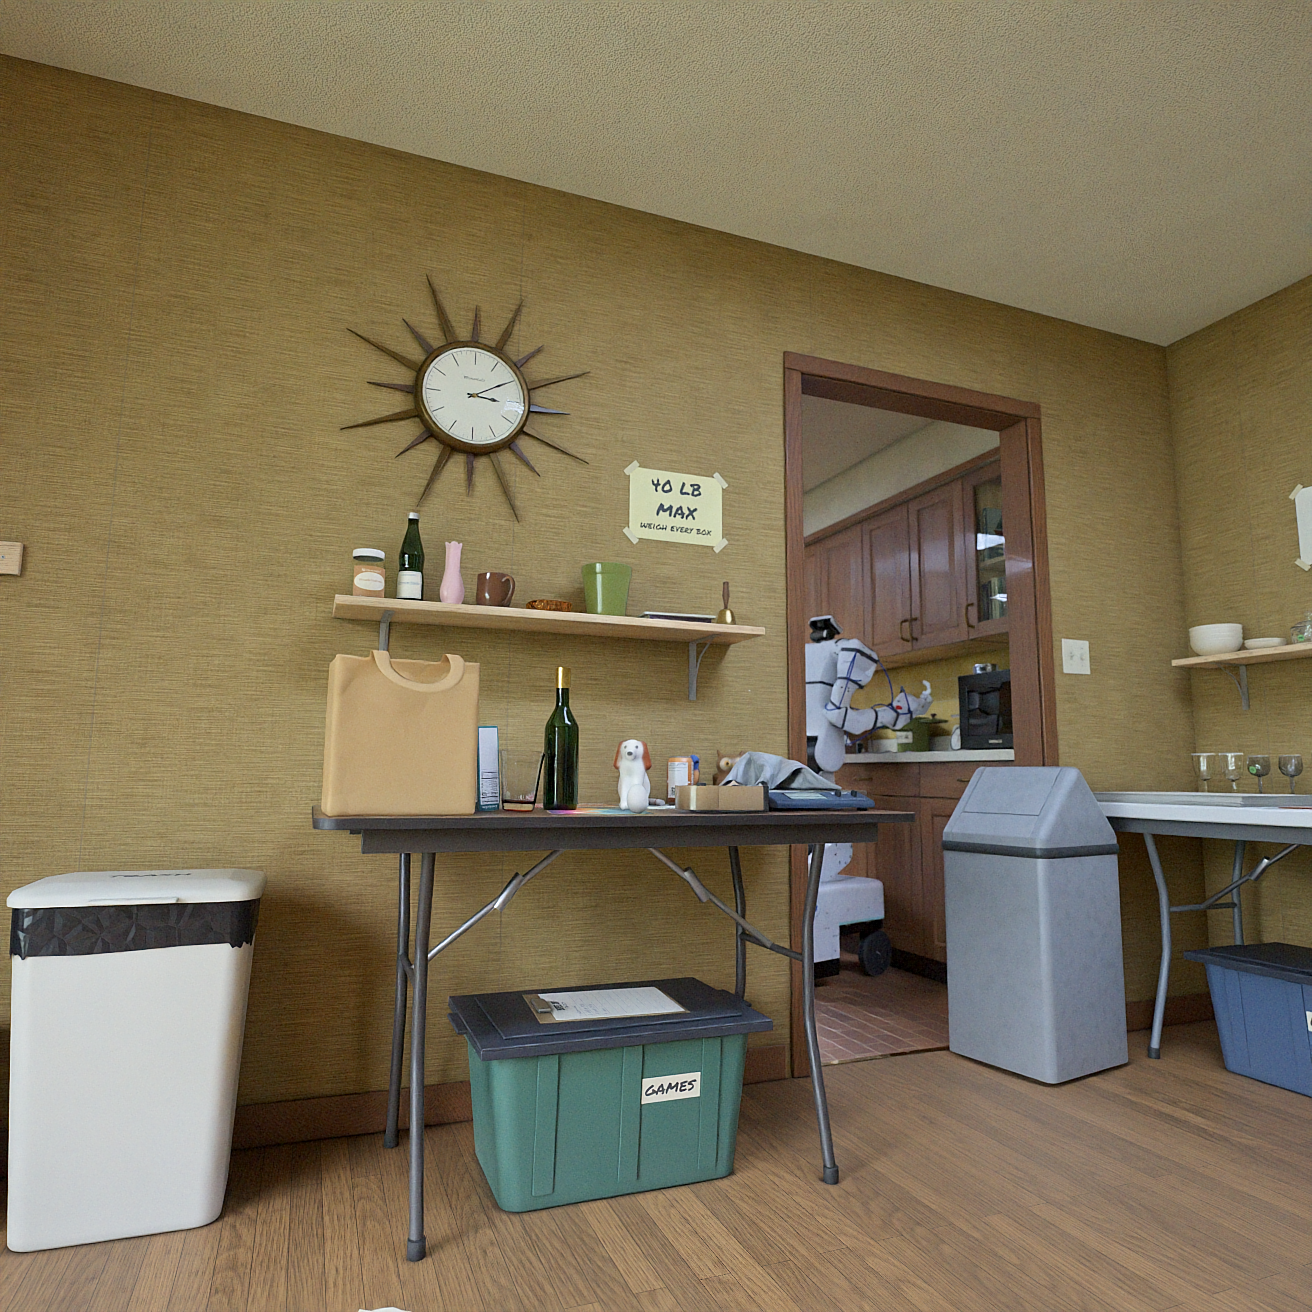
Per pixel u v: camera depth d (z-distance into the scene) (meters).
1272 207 2.475
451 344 2.236
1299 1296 1.363
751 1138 1.972
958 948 2.569
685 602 2.434
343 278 2.197
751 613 2.505
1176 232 2.600
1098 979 2.432
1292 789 2.775
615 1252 1.493
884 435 4.202
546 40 1.941
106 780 1.880
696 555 2.464
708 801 1.752
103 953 1.524
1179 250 2.689
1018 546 2.976
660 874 2.311
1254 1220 1.603
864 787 3.924
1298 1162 1.847
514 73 2.035
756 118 2.170
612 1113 1.690
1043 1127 2.040
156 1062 1.543
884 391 2.779
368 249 2.229
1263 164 2.301
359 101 2.123
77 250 1.983
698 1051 1.759
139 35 1.927
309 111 2.155
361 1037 2.002
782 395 2.634
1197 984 2.961
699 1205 1.660
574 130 2.217
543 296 2.390
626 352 2.461
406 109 2.148
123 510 1.955
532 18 1.883
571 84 2.067
